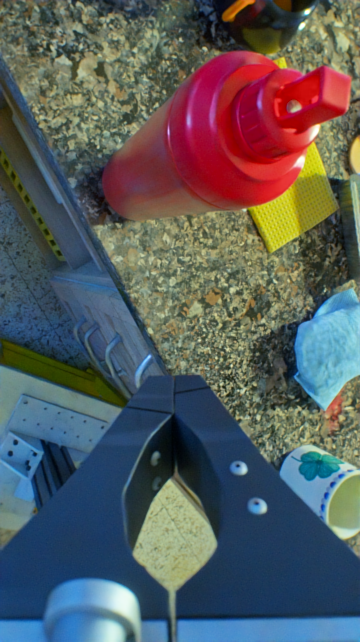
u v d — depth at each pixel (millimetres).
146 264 451
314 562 84
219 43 457
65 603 68
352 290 556
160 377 145
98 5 399
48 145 396
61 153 402
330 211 549
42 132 393
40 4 378
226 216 486
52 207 923
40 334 1307
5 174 1105
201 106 224
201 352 493
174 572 1624
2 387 829
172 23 432
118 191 370
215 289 491
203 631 74
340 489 561
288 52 495
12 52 373
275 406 549
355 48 537
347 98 189
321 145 532
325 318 537
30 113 387
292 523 92
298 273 540
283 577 82
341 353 534
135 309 453
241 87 225
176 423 129
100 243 429
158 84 434
